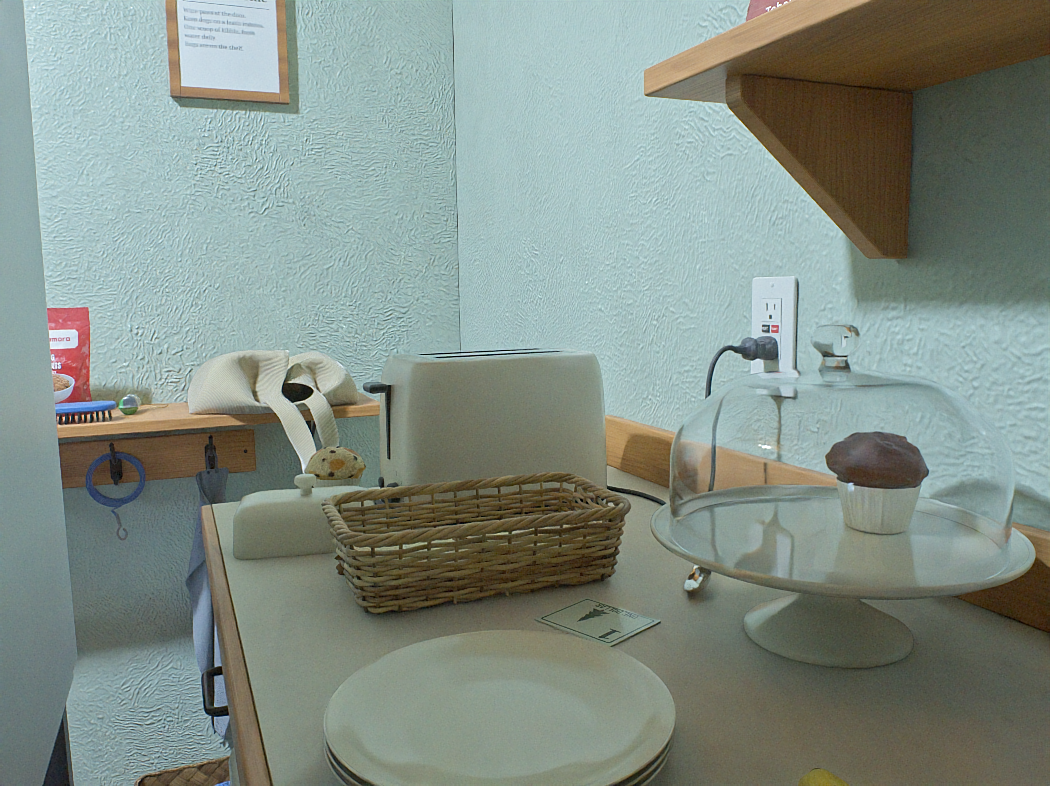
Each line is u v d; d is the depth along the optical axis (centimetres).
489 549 70.3
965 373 70.5
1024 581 64.3
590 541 73.3
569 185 136.7
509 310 164.1
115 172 161.7
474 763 43.7
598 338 130.8
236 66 166.5
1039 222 63.5
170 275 167.6
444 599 70.1
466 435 92.8
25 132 89.0
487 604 71.0
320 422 153.4
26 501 77.8
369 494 81.2
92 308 162.7
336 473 102.2
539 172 147.1
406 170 183.8
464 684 52.5
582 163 132.1
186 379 170.8
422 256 187.4
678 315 110.0
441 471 92.3
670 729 44.2
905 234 74.4
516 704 49.9
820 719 51.1
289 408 151.3
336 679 57.5
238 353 153.1
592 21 126.2
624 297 122.7
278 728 51.1
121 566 169.9
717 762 46.6
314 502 85.8
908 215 74.3
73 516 165.4
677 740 49.0
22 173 85.9
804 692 54.5
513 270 161.0
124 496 168.7
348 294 181.9
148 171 163.9
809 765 46.1
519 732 46.7
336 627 66.5
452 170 187.9
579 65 130.8
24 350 81.5
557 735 46.3
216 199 169.4
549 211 144.3
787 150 68.4
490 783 41.6
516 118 155.1
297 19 171.6
